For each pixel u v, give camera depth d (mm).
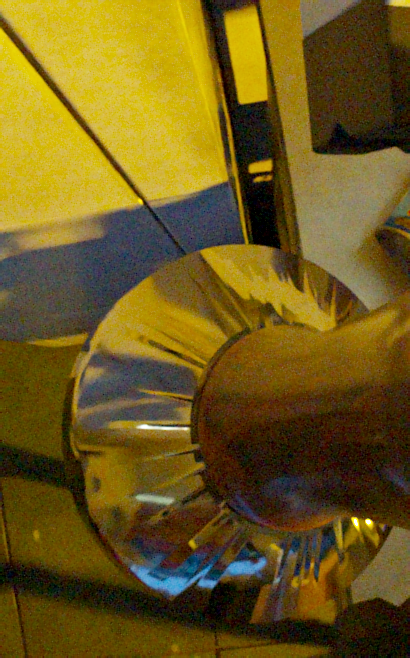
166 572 109
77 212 372
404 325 63
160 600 1151
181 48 206
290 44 431
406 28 51
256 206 1173
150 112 252
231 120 796
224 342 111
